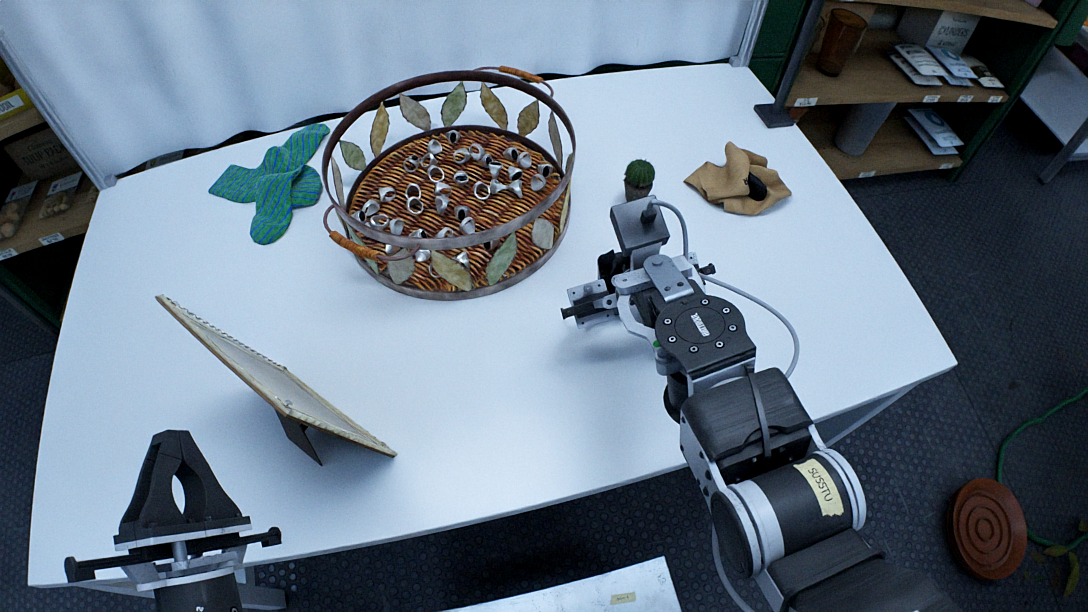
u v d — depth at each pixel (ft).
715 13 2.997
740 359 1.144
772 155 2.831
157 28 2.168
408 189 2.537
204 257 2.430
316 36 2.552
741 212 2.552
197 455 1.061
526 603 2.539
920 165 6.001
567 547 4.110
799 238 2.512
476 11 2.652
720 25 3.089
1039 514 4.028
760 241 2.495
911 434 4.557
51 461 1.843
